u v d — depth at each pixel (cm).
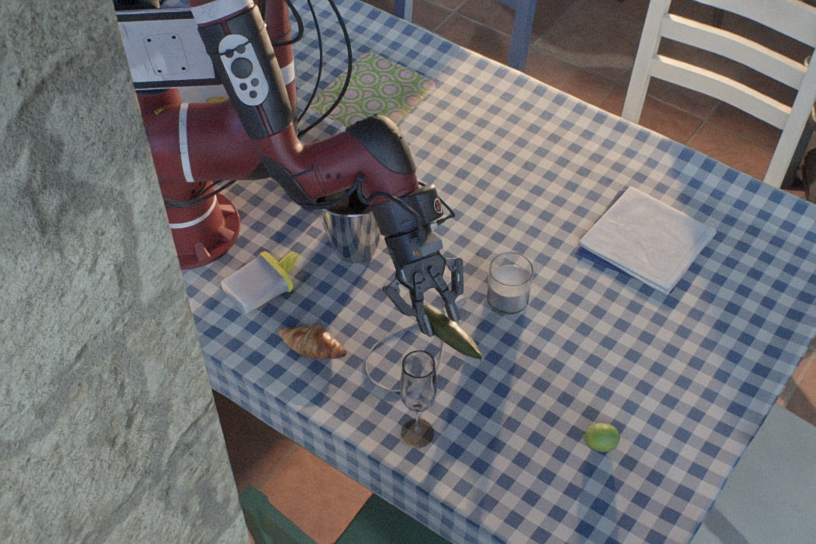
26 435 96.8
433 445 192.6
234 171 190.8
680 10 380.9
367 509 217.8
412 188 172.0
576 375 201.0
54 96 80.2
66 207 87.0
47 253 87.7
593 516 184.0
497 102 245.1
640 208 224.3
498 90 247.4
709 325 207.4
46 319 91.5
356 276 215.8
